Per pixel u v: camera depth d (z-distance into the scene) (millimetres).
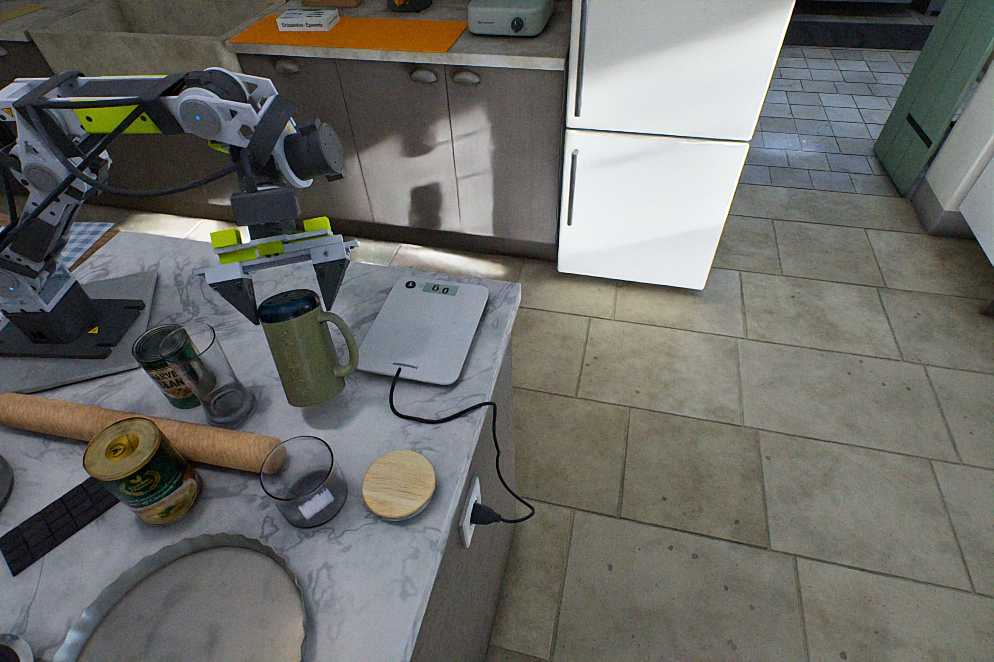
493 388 914
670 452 1738
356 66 1924
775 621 1390
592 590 1459
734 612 1408
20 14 2264
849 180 2780
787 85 3593
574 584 1472
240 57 2008
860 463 1685
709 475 1677
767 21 1492
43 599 623
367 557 642
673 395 1892
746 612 1407
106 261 1063
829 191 2725
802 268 2325
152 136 2383
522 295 2279
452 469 718
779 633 1370
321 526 671
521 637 1388
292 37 1922
